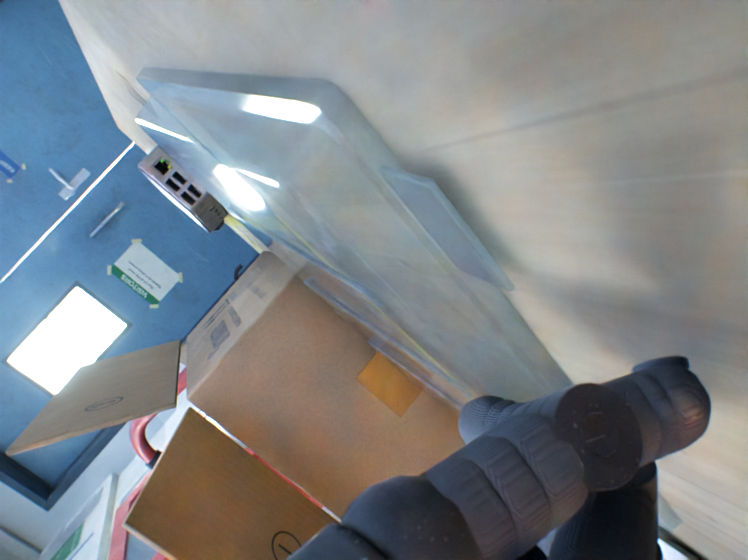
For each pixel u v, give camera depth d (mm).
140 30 246
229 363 456
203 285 3490
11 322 3209
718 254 95
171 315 3451
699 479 208
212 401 454
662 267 110
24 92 3135
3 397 3228
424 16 98
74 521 3191
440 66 107
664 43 69
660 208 95
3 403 3231
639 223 103
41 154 3183
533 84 92
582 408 104
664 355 142
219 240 3495
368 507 91
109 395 517
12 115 3128
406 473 499
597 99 85
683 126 77
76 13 317
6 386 3228
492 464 96
